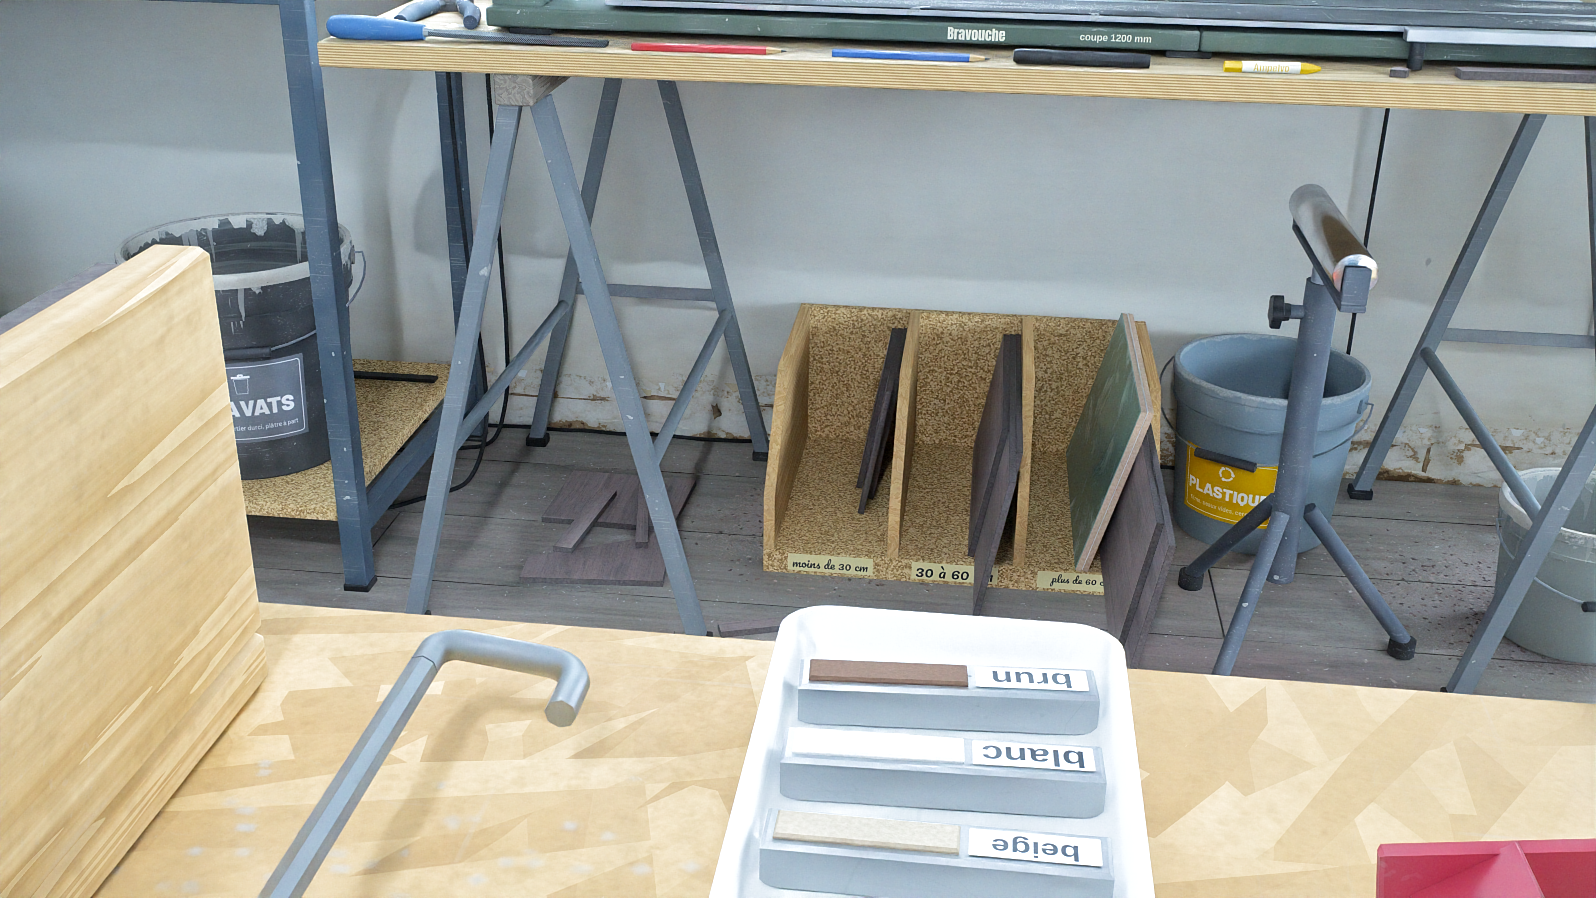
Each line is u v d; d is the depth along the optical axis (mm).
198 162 2610
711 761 396
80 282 361
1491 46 1701
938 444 2595
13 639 310
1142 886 328
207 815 373
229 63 2536
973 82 1694
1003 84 1691
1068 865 336
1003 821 369
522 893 350
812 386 2581
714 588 2220
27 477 311
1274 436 2237
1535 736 411
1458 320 2460
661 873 357
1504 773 396
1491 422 2519
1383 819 378
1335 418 2230
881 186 2486
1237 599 2212
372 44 1758
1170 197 2438
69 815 333
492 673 432
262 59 2526
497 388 2201
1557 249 2398
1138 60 1685
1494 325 2456
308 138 1941
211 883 351
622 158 2519
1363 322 2480
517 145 2532
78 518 330
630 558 2278
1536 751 405
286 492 2193
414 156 2560
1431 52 1711
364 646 443
